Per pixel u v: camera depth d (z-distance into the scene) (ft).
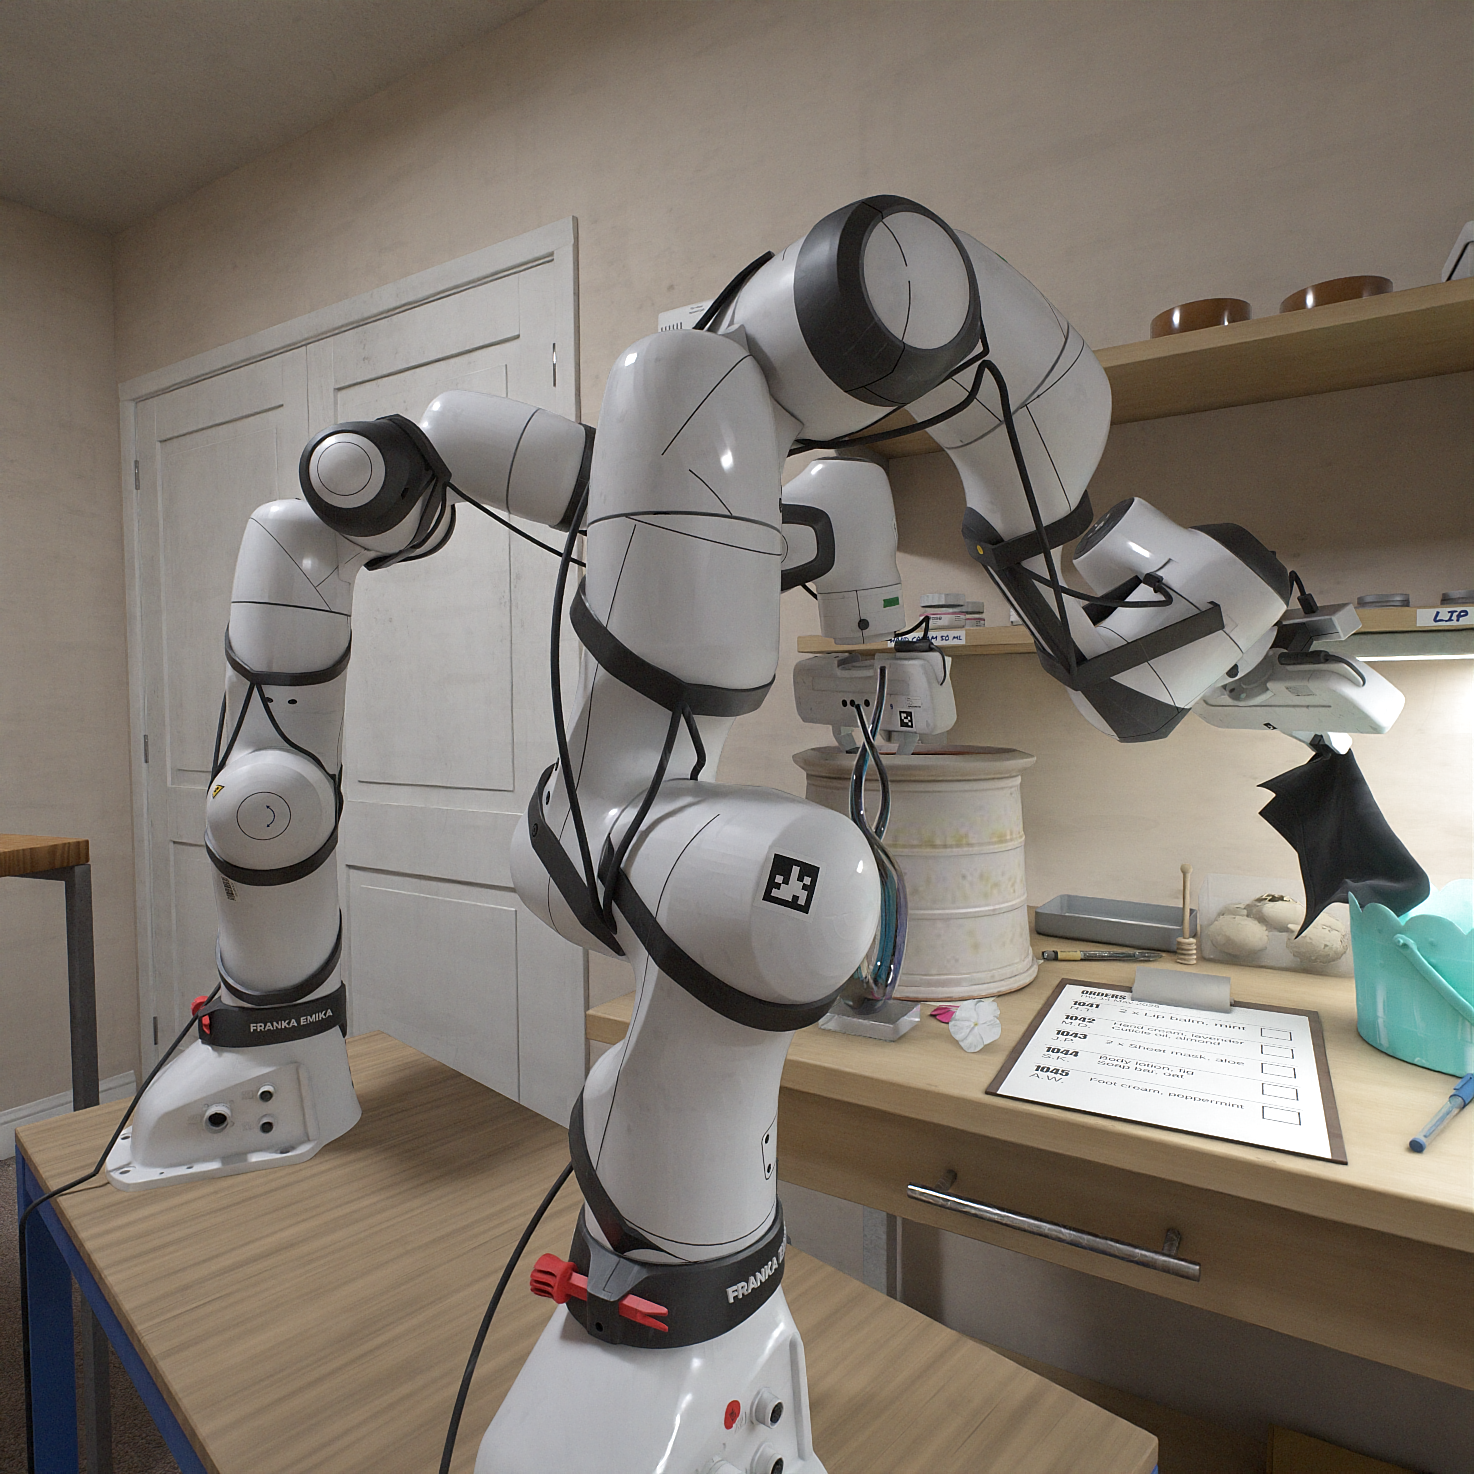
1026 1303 4.445
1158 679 2.342
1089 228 4.112
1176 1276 2.132
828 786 3.178
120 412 8.496
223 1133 2.868
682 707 1.572
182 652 8.233
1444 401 3.480
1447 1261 1.865
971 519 2.205
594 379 5.621
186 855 8.365
